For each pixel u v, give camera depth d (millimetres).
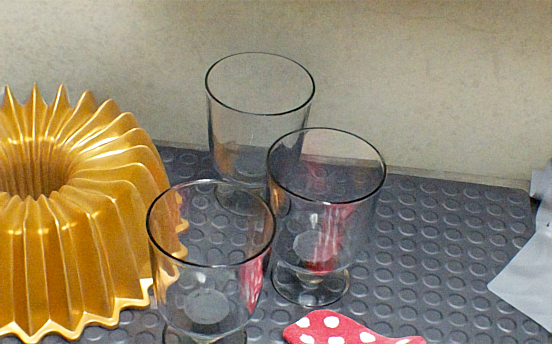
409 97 1006
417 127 1028
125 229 835
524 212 1004
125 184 844
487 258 951
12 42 999
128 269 853
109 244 844
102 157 884
